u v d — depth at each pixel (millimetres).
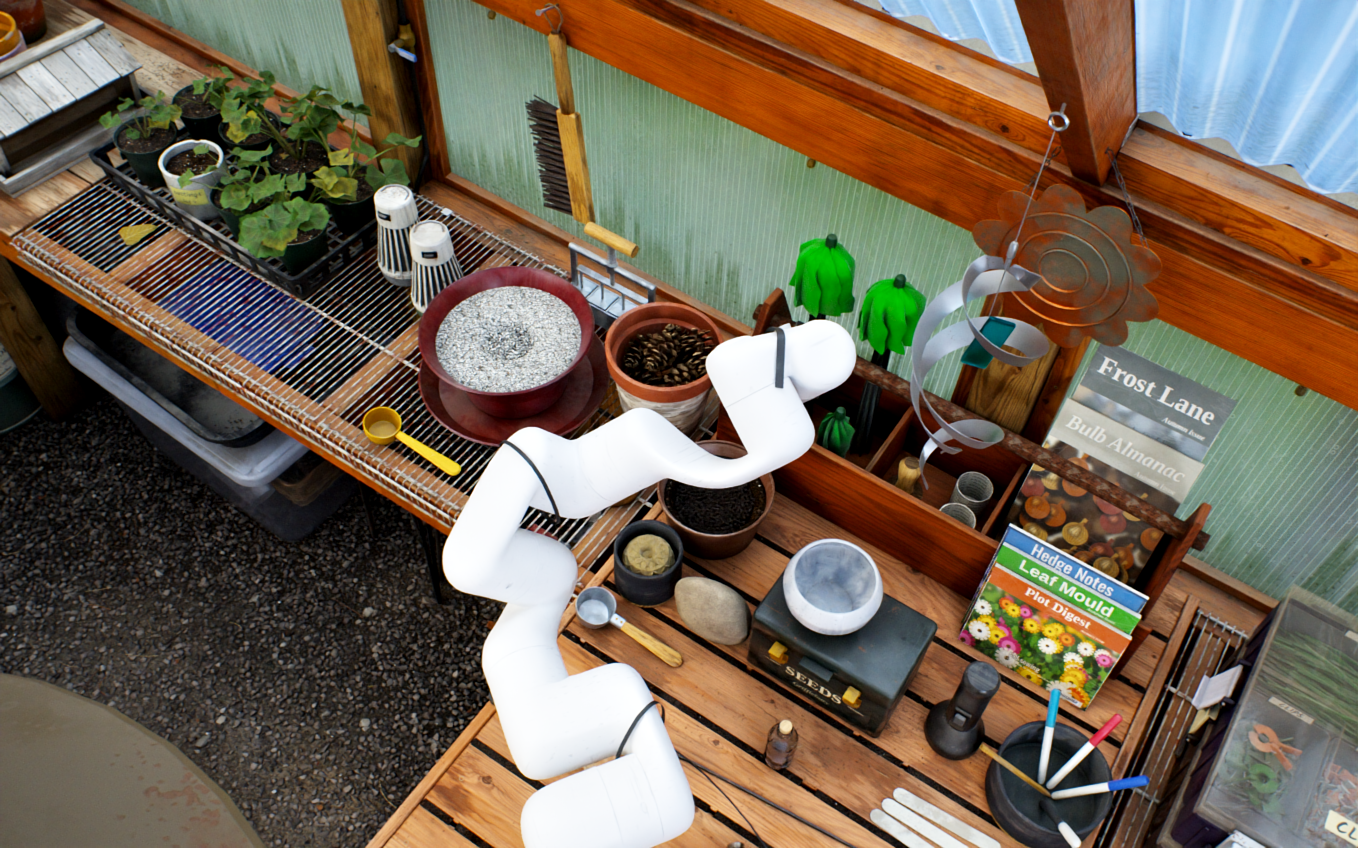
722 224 1856
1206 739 1502
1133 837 1508
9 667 2348
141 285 1944
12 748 278
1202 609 1714
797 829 1466
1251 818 1316
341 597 2505
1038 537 1680
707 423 1869
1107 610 1507
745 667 1597
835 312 1616
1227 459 1606
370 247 2031
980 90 1366
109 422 2738
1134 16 962
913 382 1299
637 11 1559
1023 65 1379
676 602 1582
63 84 2023
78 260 1968
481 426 1809
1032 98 1364
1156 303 1317
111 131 2133
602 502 1301
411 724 2343
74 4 2430
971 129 1395
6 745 279
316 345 2472
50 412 2686
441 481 1762
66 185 2074
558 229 2101
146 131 2027
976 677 1420
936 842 1467
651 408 1737
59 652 2377
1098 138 1126
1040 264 1370
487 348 1789
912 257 1677
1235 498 1646
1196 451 1564
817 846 1455
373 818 2224
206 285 2442
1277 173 1294
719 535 1609
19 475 2631
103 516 2576
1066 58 829
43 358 2586
